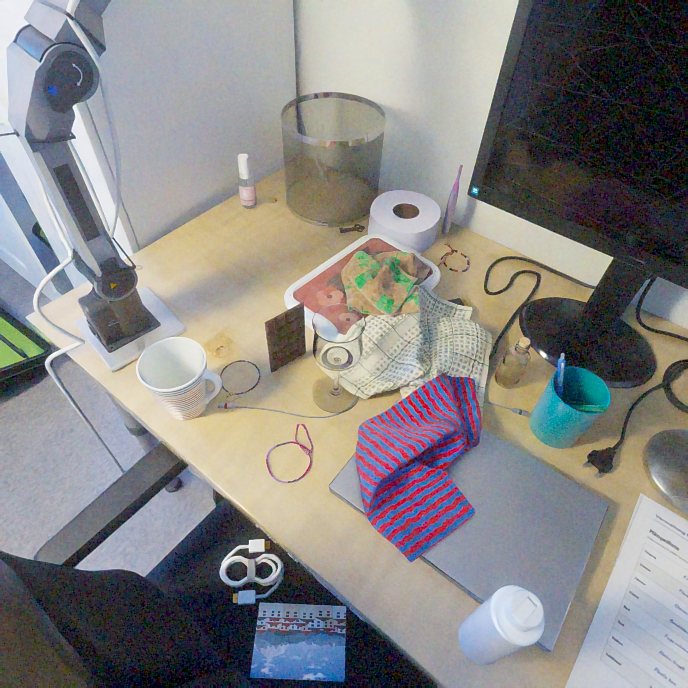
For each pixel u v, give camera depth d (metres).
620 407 0.772
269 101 1.081
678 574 0.610
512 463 0.683
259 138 1.113
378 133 0.934
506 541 0.614
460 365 0.780
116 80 0.792
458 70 0.883
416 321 0.804
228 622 0.805
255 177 1.167
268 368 0.797
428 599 0.583
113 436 1.521
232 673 0.583
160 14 0.796
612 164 0.653
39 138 0.550
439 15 0.847
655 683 0.536
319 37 1.024
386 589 0.589
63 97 0.531
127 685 0.417
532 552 0.606
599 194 0.687
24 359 1.551
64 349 0.788
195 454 0.694
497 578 0.585
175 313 0.868
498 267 0.981
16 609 0.364
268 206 1.088
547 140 0.687
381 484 0.643
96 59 0.525
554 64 0.626
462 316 0.874
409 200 1.018
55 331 0.831
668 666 0.546
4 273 1.975
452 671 0.538
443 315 0.854
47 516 1.356
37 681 0.314
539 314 0.881
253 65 0.997
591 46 0.590
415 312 0.798
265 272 0.946
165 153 0.934
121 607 0.534
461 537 0.615
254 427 0.725
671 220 0.649
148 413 0.734
